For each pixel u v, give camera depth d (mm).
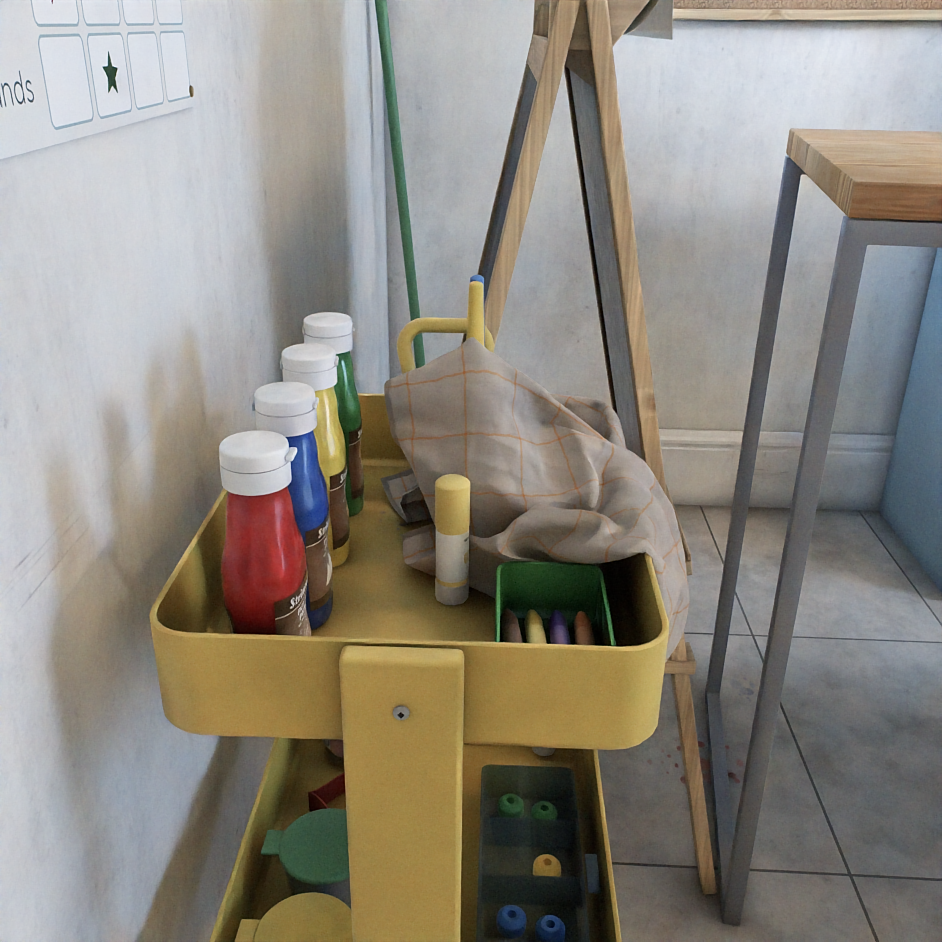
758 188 2158
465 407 719
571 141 2132
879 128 2095
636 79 2073
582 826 923
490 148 2145
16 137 517
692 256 2228
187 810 857
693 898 1369
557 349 2337
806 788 1567
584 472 732
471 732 572
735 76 2062
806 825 1496
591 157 1255
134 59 678
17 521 535
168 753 801
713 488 2453
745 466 1551
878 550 2275
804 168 1196
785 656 1137
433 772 563
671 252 2226
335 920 748
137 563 717
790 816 1512
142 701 737
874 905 1364
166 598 593
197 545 652
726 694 1781
